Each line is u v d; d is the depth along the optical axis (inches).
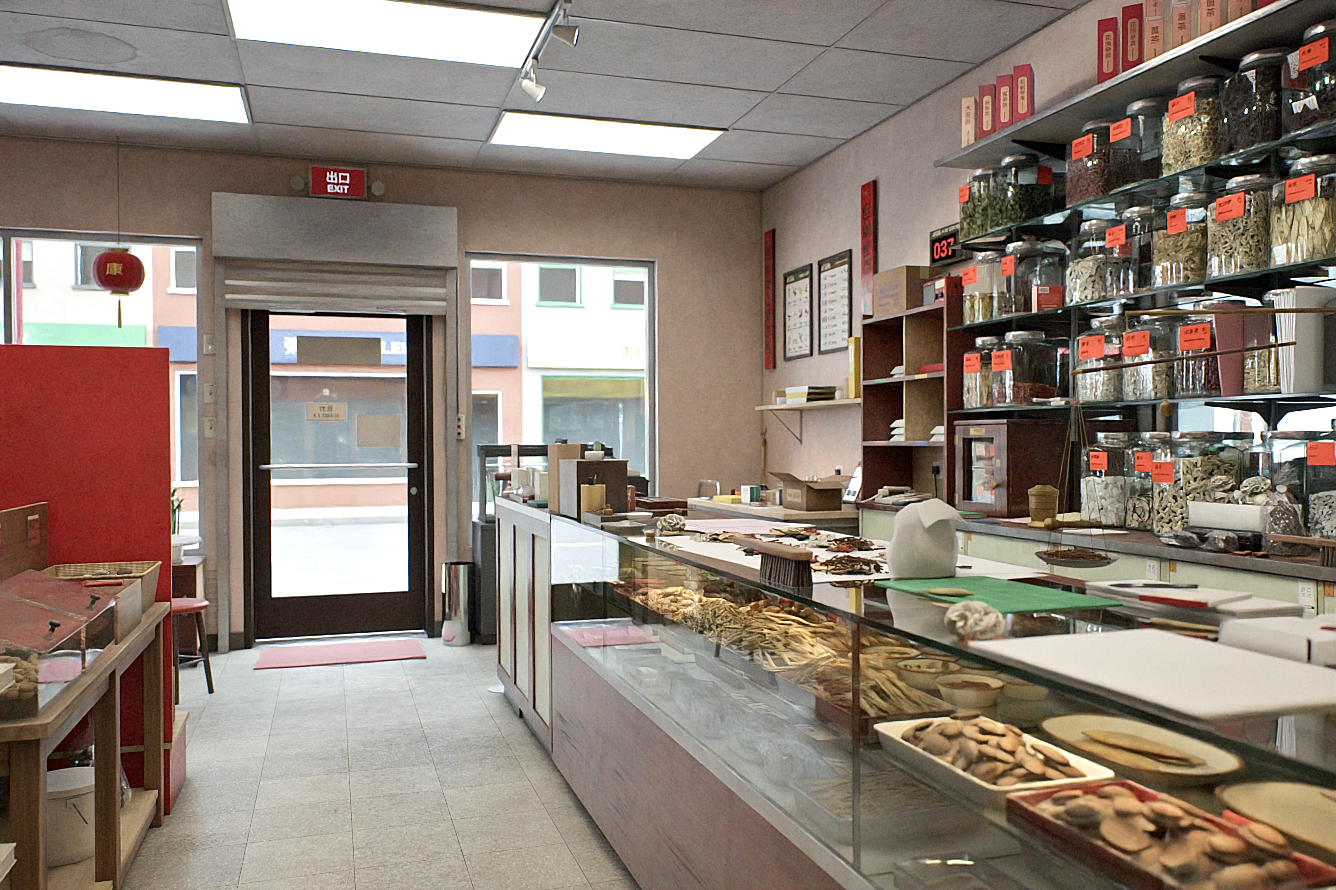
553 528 147.94
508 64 183.35
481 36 170.67
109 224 233.43
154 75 189.65
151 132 224.44
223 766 154.78
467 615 244.34
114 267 221.99
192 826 130.77
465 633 244.06
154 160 236.04
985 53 180.72
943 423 193.48
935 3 159.88
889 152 216.43
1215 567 111.42
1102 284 143.80
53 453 129.93
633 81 193.54
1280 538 104.15
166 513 133.78
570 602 148.74
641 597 110.45
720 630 91.32
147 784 130.09
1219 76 127.77
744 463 279.34
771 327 272.34
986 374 168.24
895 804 68.58
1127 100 141.44
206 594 239.93
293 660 228.38
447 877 114.87
